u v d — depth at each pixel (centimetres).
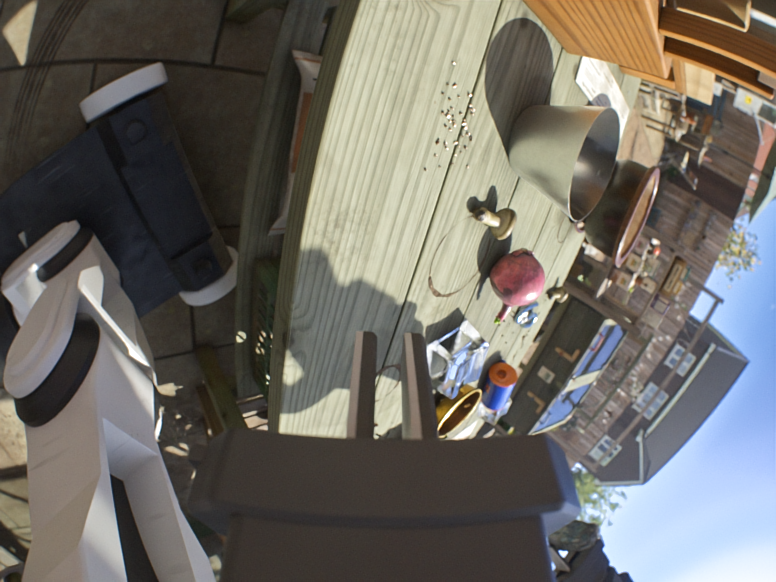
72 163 41.7
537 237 47.8
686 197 476.6
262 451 7.9
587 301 164.9
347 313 29.8
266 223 73.9
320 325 28.3
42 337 19.6
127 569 15.3
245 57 65.8
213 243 70.6
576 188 34.4
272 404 32.2
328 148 20.0
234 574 5.4
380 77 19.0
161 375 98.4
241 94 71.4
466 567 6.0
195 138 70.3
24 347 18.7
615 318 153.8
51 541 10.6
